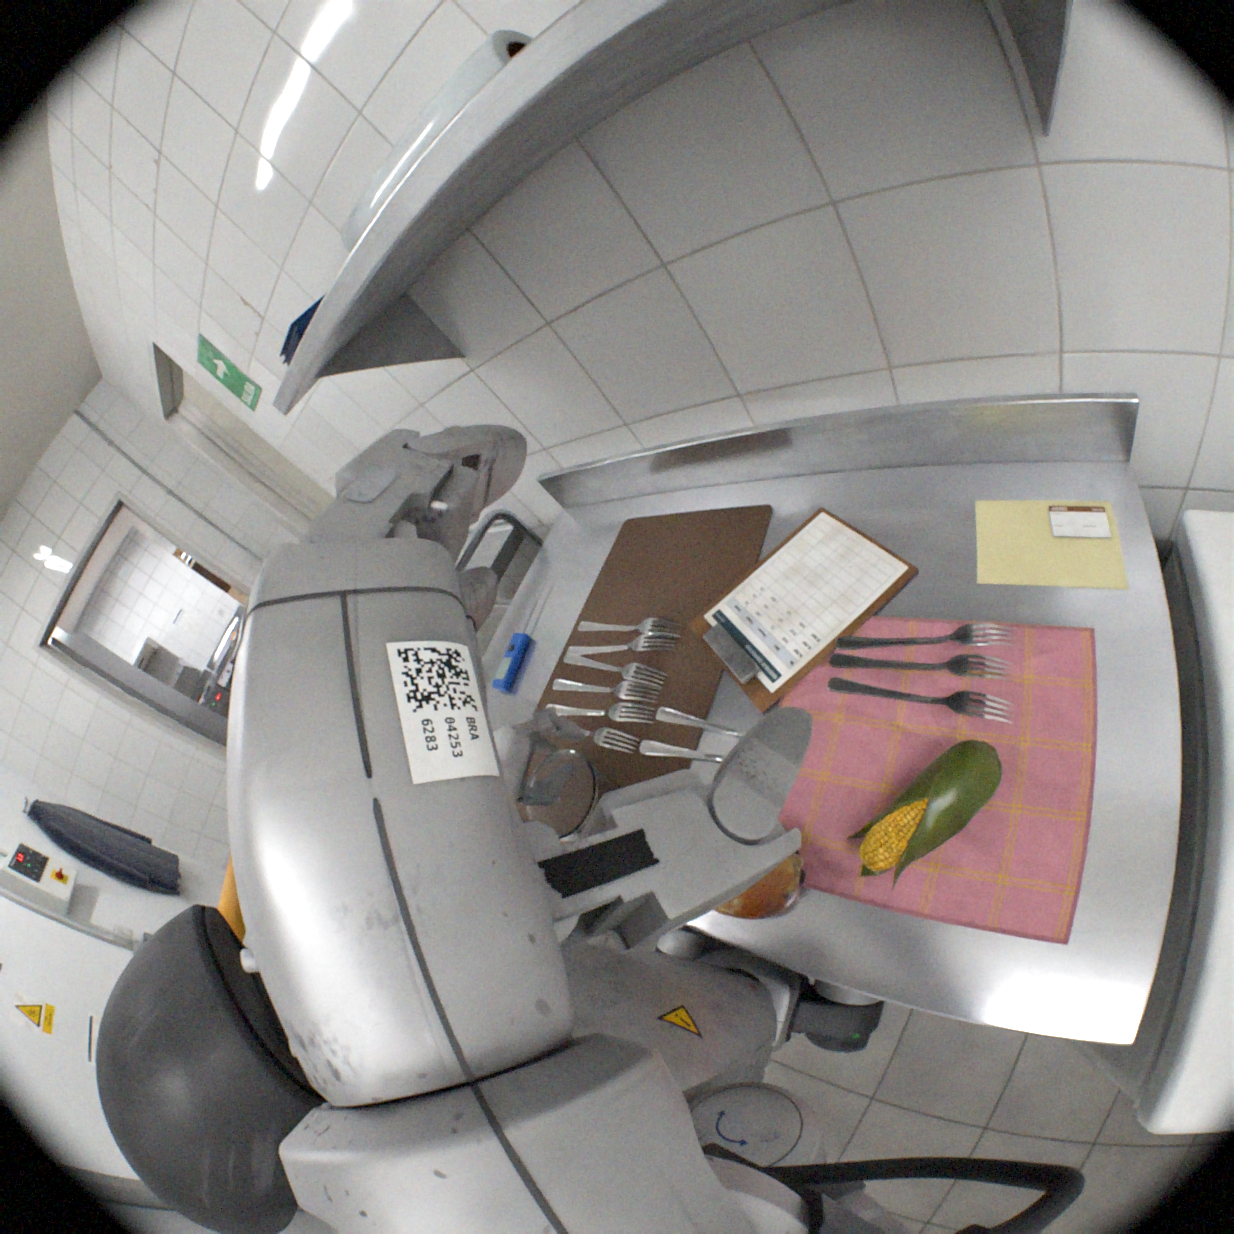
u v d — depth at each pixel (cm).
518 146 22.3
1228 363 18.5
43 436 99.0
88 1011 43.3
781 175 31.0
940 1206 37.5
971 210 25.7
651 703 57.4
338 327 35.7
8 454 77.6
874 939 30.7
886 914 31.4
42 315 56.8
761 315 46.4
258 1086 6.5
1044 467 41.8
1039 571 37.5
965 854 30.2
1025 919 24.4
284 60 21.4
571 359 62.9
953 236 28.8
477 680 6.1
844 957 31.2
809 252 37.3
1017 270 28.0
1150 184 12.6
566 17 10.3
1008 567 39.9
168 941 8.9
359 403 90.3
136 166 30.8
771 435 60.0
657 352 56.8
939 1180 42.9
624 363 60.5
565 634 74.4
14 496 95.4
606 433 75.1
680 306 49.3
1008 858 27.8
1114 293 23.3
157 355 97.1
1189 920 17.5
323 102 28.5
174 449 164.8
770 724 11.4
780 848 8.2
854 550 51.8
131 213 41.5
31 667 109.4
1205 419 24.9
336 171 38.8
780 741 10.8
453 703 5.3
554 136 25.7
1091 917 21.0
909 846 29.4
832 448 57.5
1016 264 27.6
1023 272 27.8
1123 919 19.1
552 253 47.3
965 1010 23.1
